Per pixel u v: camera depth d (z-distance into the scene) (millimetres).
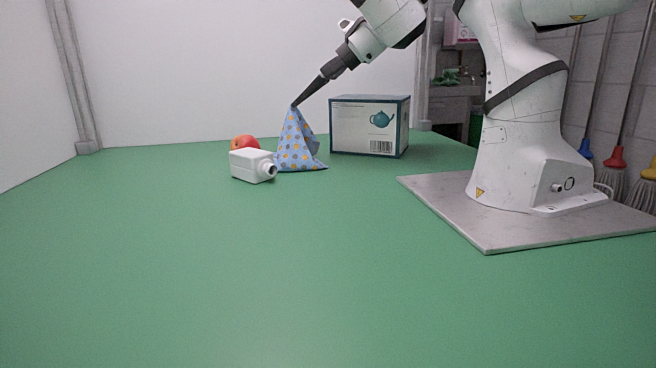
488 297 362
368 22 727
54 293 387
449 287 379
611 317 330
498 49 513
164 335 322
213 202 630
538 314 336
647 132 1459
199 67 1061
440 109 1625
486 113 549
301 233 507
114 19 980
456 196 604
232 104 1113
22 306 367
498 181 548
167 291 385
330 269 418
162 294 380
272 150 991
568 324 323
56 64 932
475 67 2183
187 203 628
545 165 509
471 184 602
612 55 1576
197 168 838
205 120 1111
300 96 812
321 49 1117
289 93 1138
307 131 852
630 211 529
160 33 1013
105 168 859
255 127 1149
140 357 299
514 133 522
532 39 539
